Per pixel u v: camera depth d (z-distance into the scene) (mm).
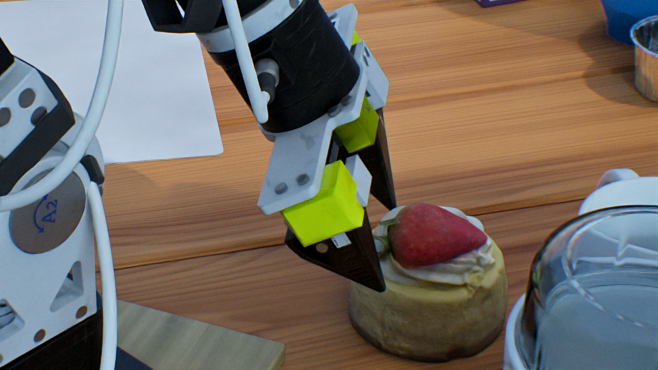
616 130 850
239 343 667
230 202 794
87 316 580
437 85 905
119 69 933
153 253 753
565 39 956
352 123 610
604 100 882
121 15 472
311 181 575
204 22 592
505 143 840
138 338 672
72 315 573
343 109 612
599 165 816
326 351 678
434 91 898
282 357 666
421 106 882
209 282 729
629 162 818
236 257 748
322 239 587
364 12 1001
